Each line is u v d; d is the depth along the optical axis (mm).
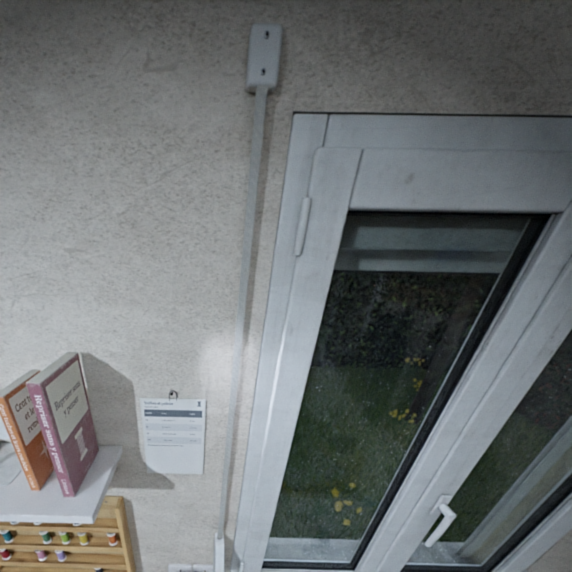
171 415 684
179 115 415
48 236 498
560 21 363
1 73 396
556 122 412
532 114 408
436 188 441
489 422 650
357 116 412
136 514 885
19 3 364
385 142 426
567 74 387
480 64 384
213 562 963
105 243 502
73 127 424
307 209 450
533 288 512
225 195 463
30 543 912
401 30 370
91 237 498
